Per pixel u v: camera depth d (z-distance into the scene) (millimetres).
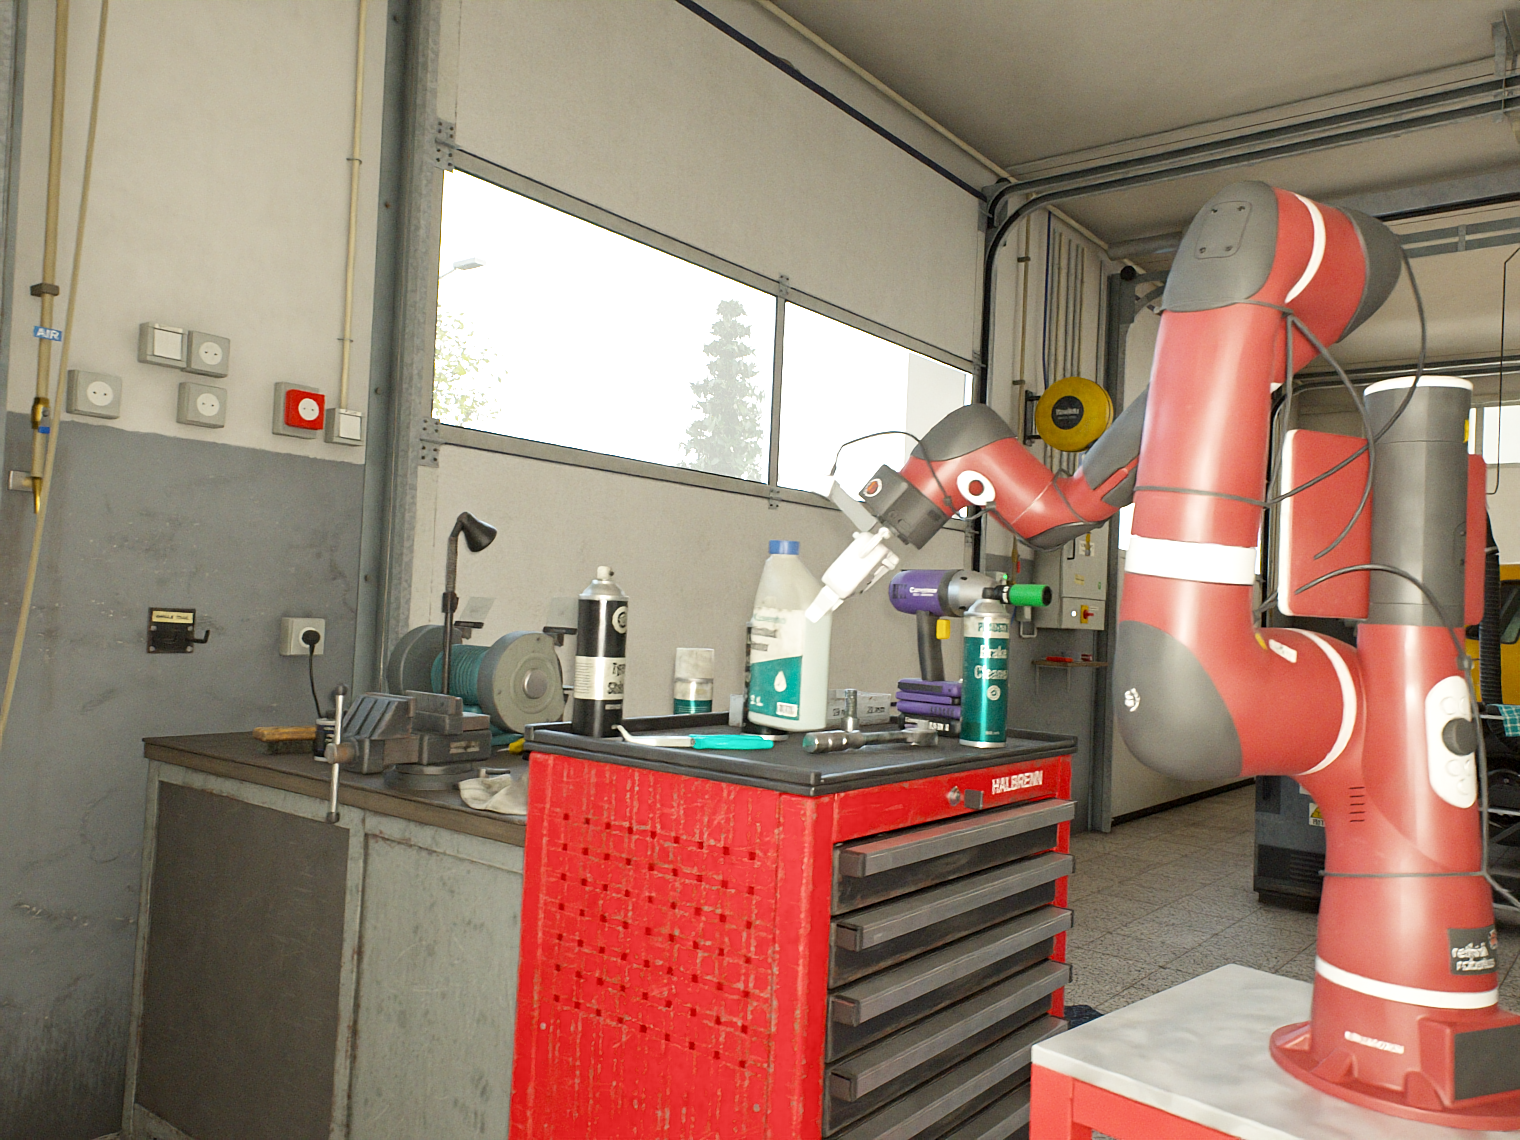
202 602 2658
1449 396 1014
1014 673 5925
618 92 3582
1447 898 980
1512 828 5102
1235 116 5028
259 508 2760
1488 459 9452
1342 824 1046
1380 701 1025
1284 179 5726
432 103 3004
